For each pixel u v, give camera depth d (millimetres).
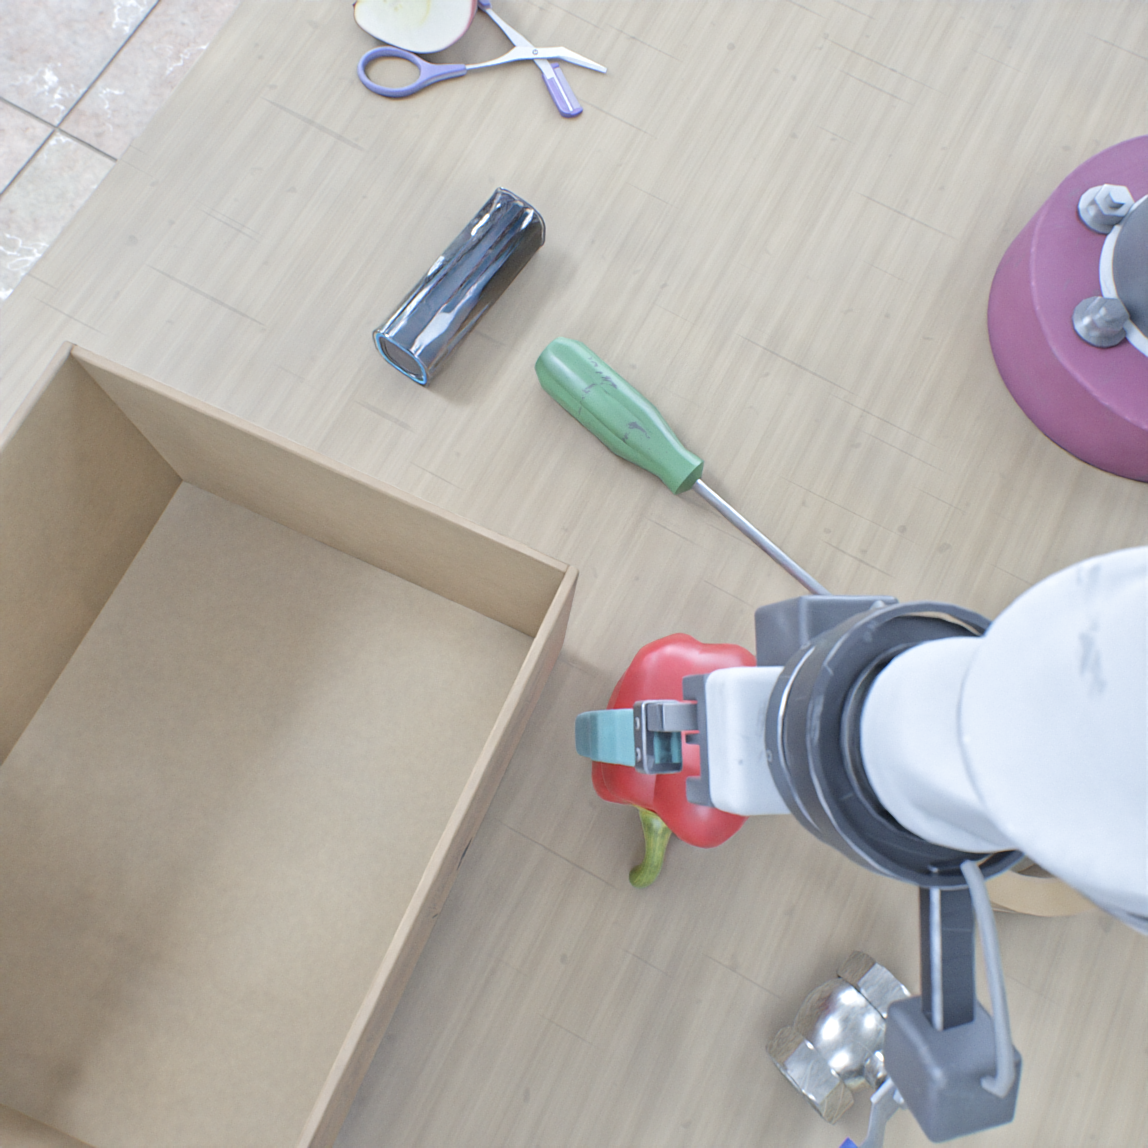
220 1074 425
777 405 526
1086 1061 450
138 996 431
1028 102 584
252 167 545
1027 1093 445
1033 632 190
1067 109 584
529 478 507
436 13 549
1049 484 522
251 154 547
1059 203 512
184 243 531
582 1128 431
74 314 517
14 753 455
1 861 443
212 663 470
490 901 452
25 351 510
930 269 552
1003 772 182
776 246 551
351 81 563
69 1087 422
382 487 364
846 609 296
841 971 437
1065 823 172
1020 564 509
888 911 461
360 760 461
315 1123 310
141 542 480
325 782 458
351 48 569
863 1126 437
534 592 402
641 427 487
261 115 554
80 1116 419
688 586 497
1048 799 175
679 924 454
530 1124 430
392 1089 431
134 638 471
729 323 537
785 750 269
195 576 480
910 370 535
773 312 540
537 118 564
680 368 528
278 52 565
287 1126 422
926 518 513
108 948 436
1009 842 226
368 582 484
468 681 474
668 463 489
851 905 461
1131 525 518
